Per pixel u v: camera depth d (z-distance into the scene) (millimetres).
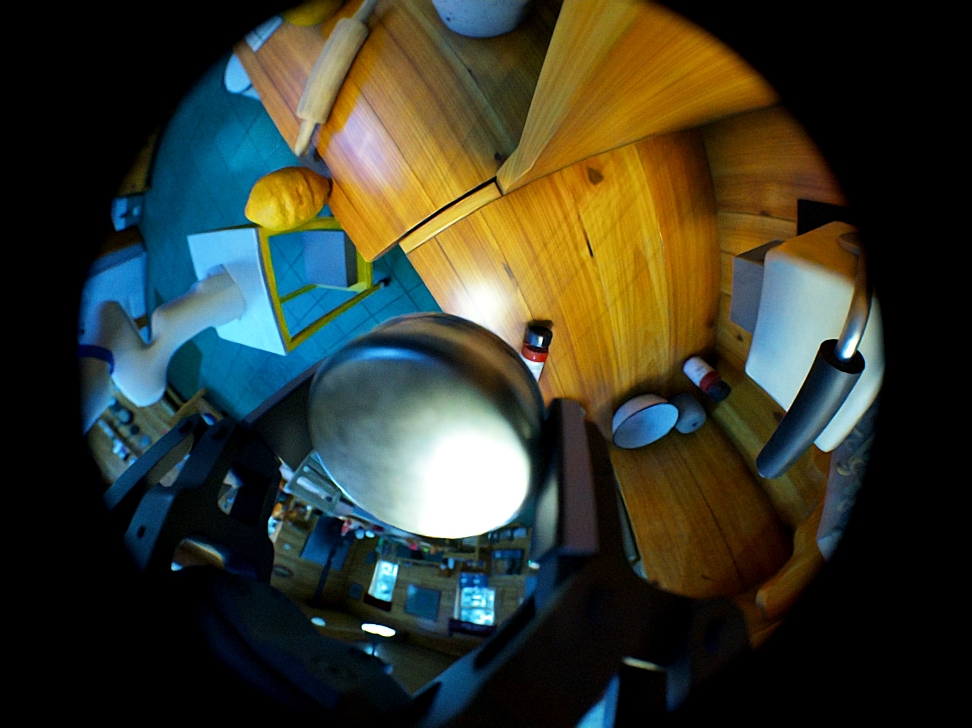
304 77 118
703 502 273
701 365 301
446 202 236
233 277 392
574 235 247
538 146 97
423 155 202
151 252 893
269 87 112
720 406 334
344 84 136
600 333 326
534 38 104
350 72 127
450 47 117
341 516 2028
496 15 74
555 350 352
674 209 203
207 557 1855
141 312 1253
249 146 637
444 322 54
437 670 1559
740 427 274
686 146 150
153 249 881
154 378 206
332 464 51
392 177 217
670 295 274
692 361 319
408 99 158
